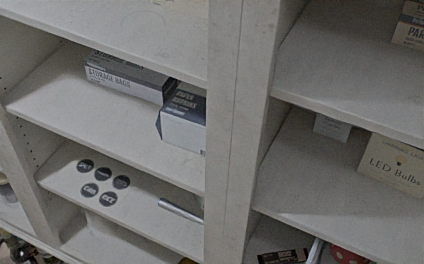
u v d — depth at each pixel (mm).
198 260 1127
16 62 1072
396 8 771
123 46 738
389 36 720
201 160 957
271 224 1191
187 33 765
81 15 791
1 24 992
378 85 644
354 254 1043
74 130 1003
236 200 828
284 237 1168
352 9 767
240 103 655
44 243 1534
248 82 621
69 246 1502
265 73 596
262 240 1160
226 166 772
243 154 730
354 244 802
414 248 800
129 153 964
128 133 1001
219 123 706
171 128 938
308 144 951
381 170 869
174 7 802
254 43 572
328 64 671
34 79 1107
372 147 846
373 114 606
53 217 1452
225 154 751
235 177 781
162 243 1157
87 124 1015
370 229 822
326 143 954
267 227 1185
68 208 1516
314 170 906
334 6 771
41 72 1124
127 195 1239
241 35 573
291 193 869
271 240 1161
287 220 838
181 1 787
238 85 633
